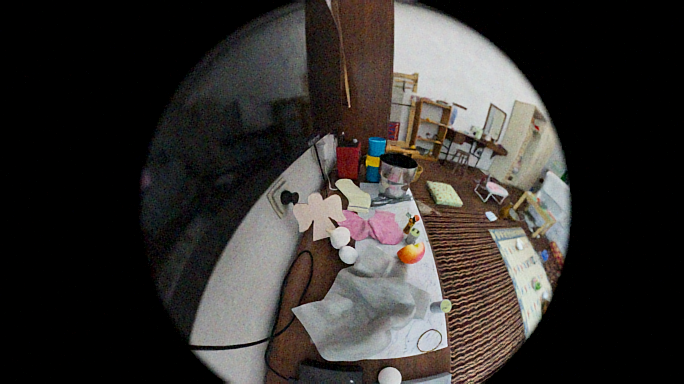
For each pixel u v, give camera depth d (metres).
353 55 0.386
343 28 0.243
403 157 0.479
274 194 0.245
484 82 0.859
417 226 0.387
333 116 0.325
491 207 1.188
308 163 0.430
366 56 0.387
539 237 0.642
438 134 1.943
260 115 0.078
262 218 0.219
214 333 0.054
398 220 0.408
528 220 0.887
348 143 0.517
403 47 0.908
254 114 0.071
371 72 0.462
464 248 0.816
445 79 1.161
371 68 0.443
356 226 0.388
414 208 0.449
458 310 0.486
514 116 0.933
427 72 1.167
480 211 1.135
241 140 0.067
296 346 0.150
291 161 0.151
